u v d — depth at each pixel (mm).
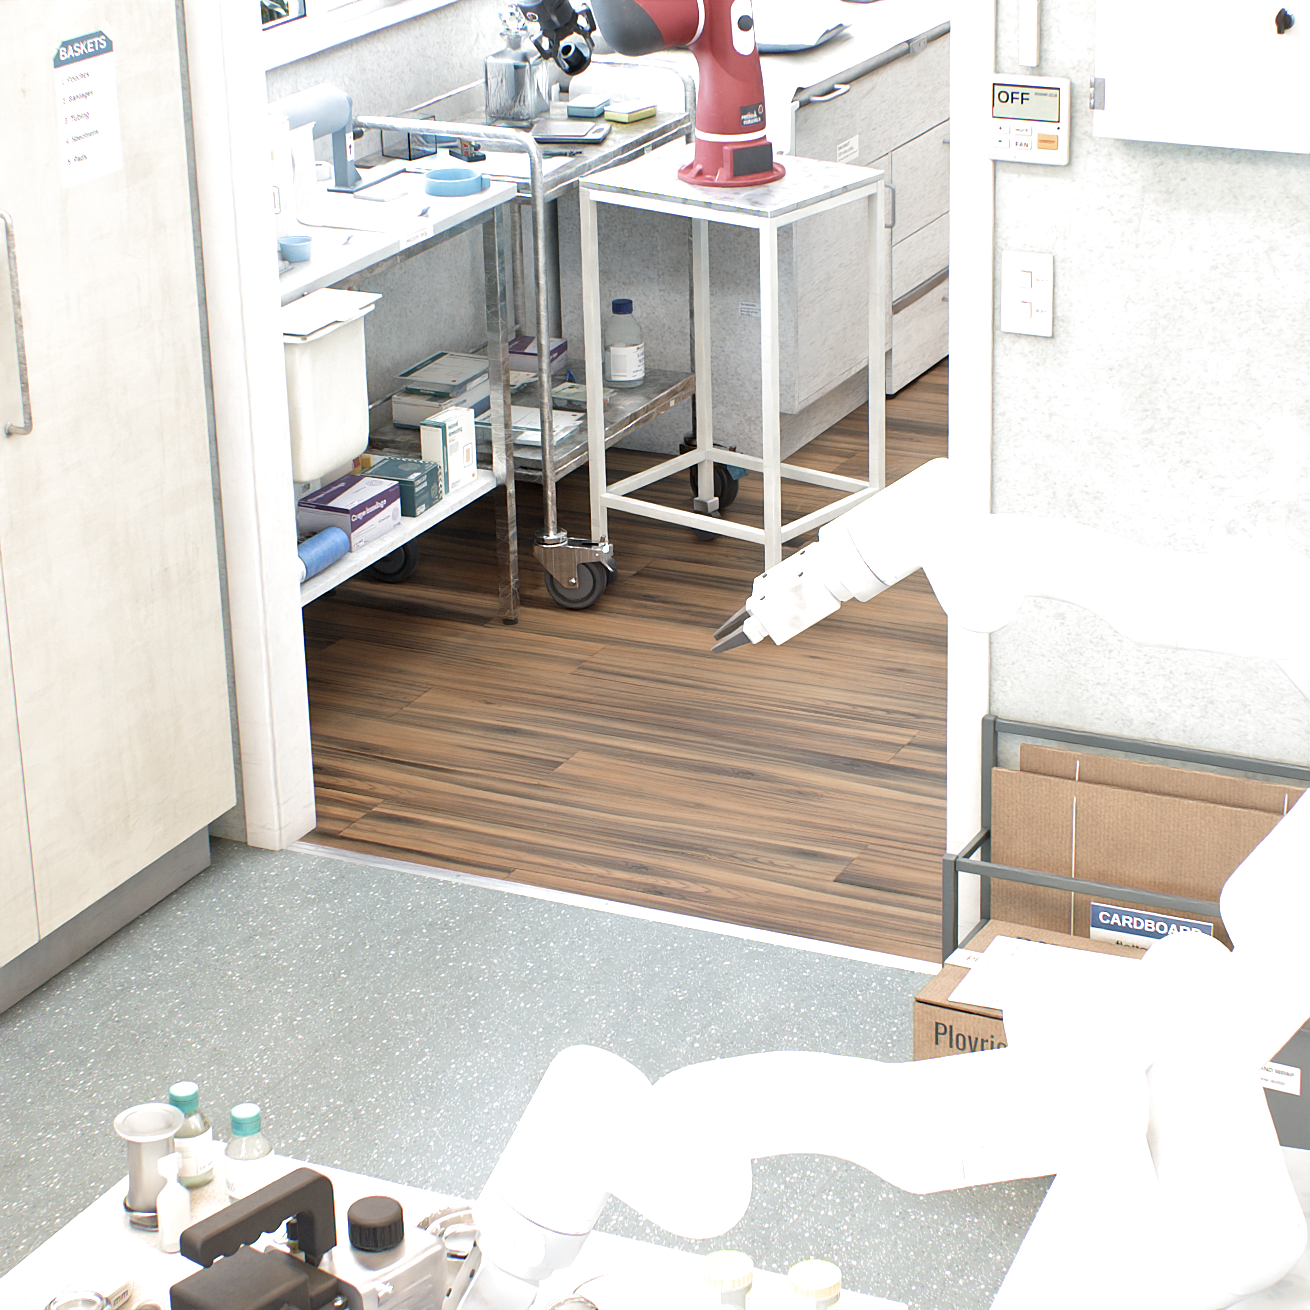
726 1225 2187
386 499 6304
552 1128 2190
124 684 5287
